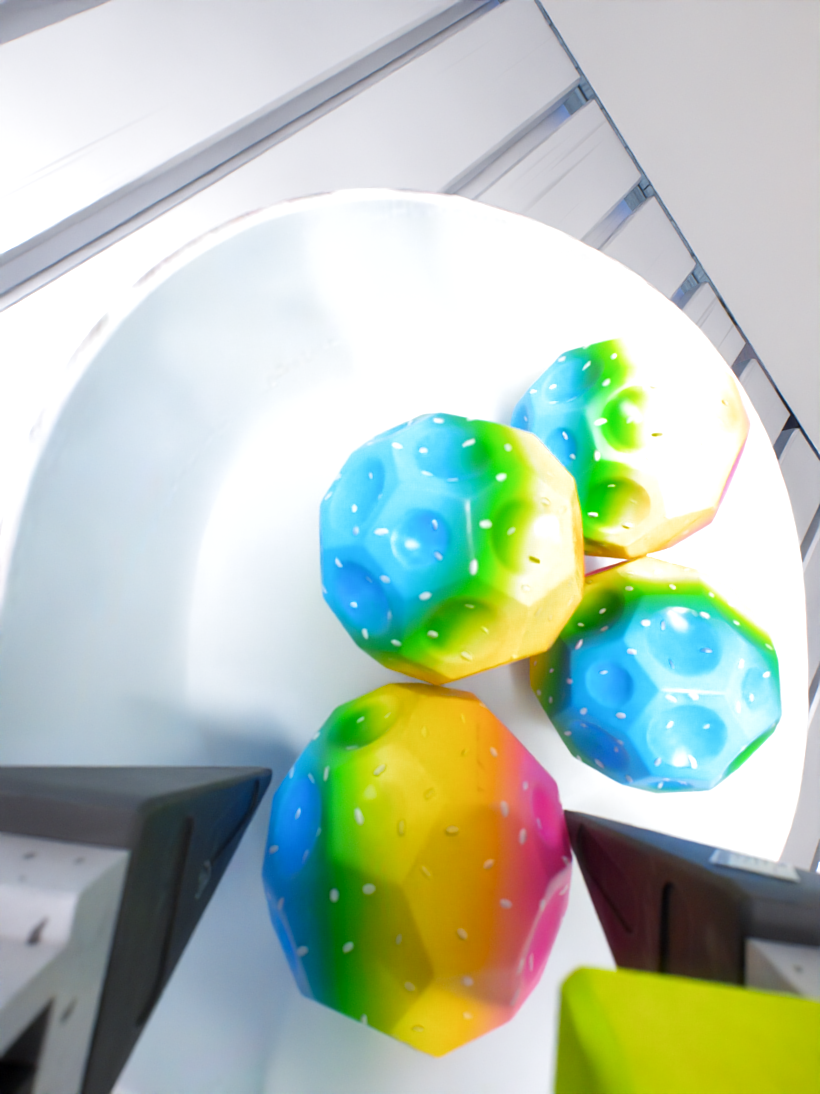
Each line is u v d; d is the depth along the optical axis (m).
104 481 0.100
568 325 0.165
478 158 0.185
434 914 0.077
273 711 0.132
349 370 0.146
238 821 0.090
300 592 0.137
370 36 0.168
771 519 0.186
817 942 0.051
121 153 0.132
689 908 0.060
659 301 0.161
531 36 0.201
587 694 0.122
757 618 0.130
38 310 0.121
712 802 0.177
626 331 0.168
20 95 0.123
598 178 0.212
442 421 0.103
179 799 0.062
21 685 0.086
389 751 0.091
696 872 0.060
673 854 0.066
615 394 0.118
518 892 0.083
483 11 0.207
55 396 0.086
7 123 0.121
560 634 0.132
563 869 0.091
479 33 0.190
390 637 0.097
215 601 0.127
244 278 0.111
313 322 0.131
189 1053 0.092
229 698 0.127
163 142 0.137
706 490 0.121
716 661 0.113
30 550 0.086
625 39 0.196
